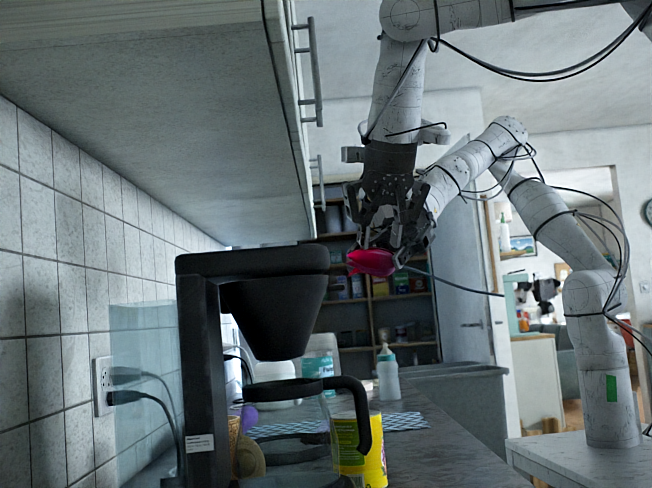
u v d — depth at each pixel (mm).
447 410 2609
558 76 4036
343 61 3486
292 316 761
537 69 3878
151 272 1349
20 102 792
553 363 4314
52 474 806
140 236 1291
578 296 1216
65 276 901
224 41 674
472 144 1329
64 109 830
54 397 831
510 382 3896
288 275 809
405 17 812
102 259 1058
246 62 733
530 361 4315
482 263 3109
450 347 3689
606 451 1160
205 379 710
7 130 769
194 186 1346
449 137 902
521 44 3475
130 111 860
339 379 797
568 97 4484
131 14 636
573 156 5379
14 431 721
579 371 1227
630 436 1175
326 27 3058
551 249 1337
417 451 1107
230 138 1025
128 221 1220
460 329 3477
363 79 3781
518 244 10043
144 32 638
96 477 949
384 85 869
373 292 4941
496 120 1429
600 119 5133
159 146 1033
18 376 742
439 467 983
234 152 1110
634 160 5377
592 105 4729
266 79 790
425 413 1497
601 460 1102
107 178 1120
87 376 949
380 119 883
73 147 975
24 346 763
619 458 1104
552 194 1338
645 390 5209
